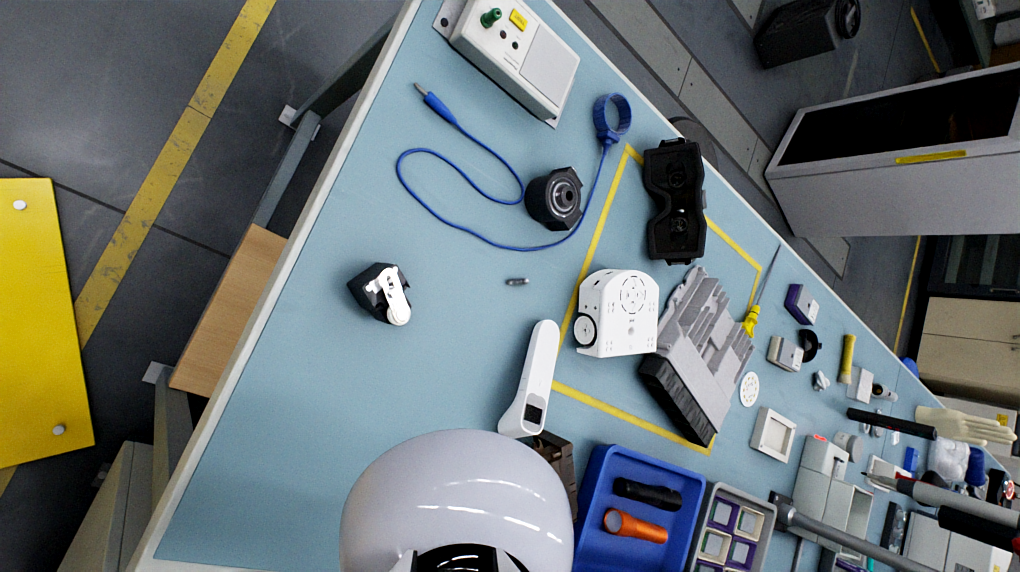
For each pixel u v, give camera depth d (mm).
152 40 1025
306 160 1205
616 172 681
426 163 521
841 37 2116
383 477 262
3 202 901
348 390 484
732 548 863
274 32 1153
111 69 989
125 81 1003
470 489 247
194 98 1069
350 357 484
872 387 1206
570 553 268
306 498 466
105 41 982
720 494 853
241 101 1121
